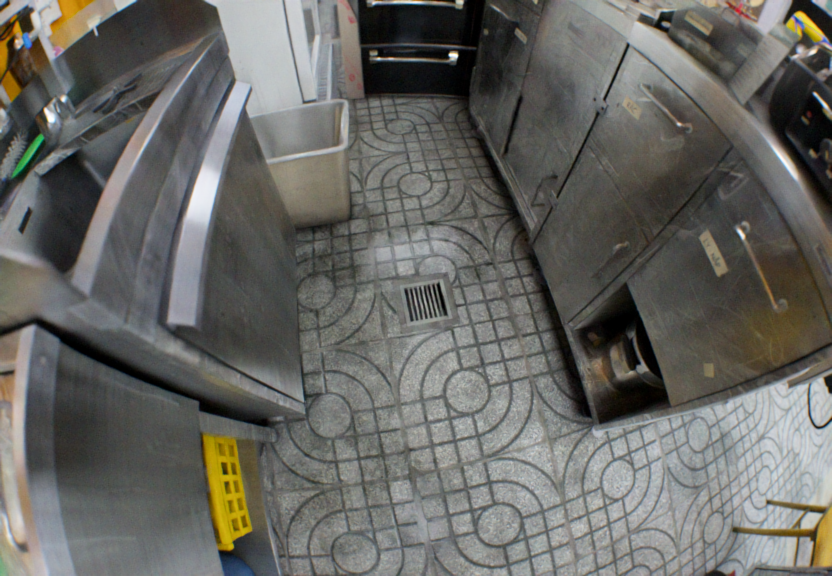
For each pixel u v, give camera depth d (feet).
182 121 1.061
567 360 3.227
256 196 2.114
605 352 2.760
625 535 2.428
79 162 1.411
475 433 2.889
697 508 2.483
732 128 0.927
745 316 1.090
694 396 1.458
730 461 2.697
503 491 2.662
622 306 2.599
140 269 0.830
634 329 2.248
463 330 3.314
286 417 2.838
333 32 6.505
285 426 2.801
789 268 0.808
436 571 2.310
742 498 2.454
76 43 0.742
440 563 2.347
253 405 1.966
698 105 1.098
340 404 2.934
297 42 2.609
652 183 1.581
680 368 1.574
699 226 1.310
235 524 1.890
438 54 4.257
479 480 2.703
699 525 2.383
